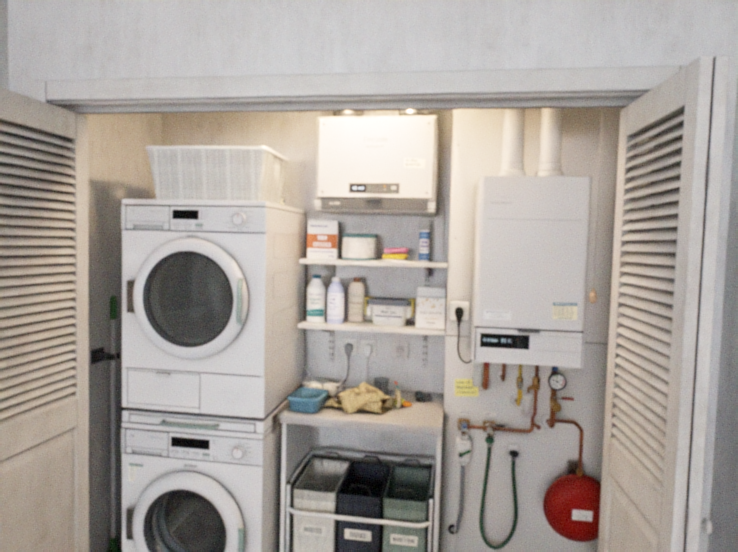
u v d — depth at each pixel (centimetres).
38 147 175.5
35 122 173.8
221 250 209.8
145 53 185.3
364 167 236.1
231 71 180.8
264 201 208.6
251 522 216.4
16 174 174.4
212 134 277.3
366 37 173.1
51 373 186.8
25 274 174.9
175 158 220.3
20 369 171.9
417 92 169.9
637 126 154.6
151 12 184.2
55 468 188.3
